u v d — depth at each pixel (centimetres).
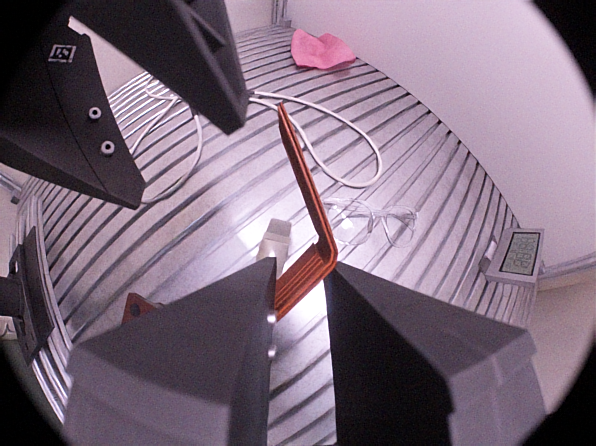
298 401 15.9
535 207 23.1
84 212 19.2
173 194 22.0
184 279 19.0
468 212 26.8
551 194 18.0
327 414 15.8
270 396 16.4
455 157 31.1
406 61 31.2
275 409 15.2
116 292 17.2
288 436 13.9
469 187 29.8
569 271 15.1
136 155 23.5
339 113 29.8
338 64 36.5
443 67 25.7
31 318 8.3
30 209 14.1
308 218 23.0
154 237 20.0
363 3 25.8
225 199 22.7
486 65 17.8
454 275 22.6
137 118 26.1
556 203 17.3
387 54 33.2
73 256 17.0
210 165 23.9
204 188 23.3
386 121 31.8
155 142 24.8
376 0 23.3
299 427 14.5
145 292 17.8
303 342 18.4
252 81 30.8
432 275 22.3
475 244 25.8
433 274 22.4
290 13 40.0
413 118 32.8
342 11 30.8
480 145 29.9
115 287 17.1
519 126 19.3
